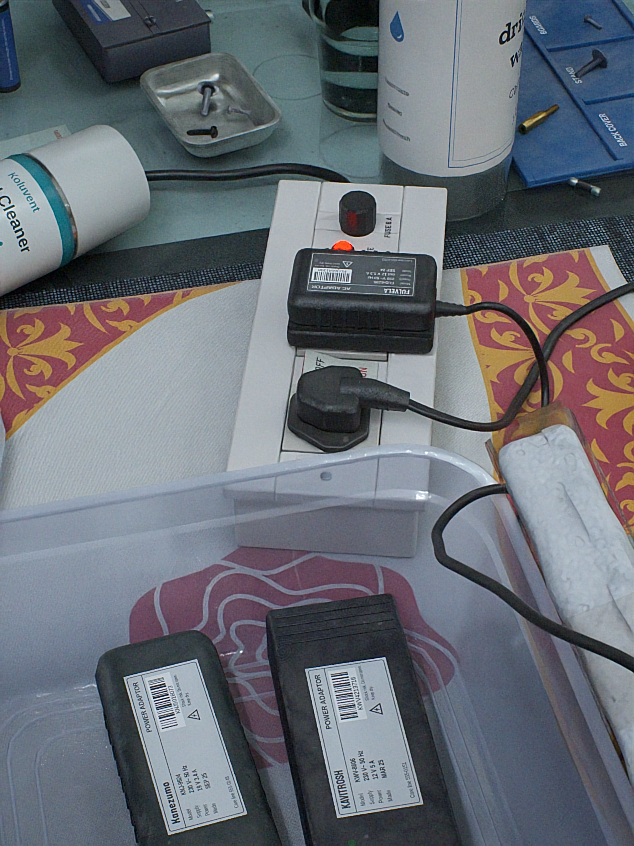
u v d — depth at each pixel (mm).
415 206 895
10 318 900
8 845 671
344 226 876
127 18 1069
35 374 868
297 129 1049
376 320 796
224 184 1009
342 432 768
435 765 653
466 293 912
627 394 854
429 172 933
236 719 678
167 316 900
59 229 892
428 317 793
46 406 852
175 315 900
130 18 1069
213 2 1158
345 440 764
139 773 656
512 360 873
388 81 912
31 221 881
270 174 993
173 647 698
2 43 1034
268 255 867
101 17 1070
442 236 877
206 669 691
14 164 894
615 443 830
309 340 809
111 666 693
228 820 639
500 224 978
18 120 1059
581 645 517
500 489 668
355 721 667
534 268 925
